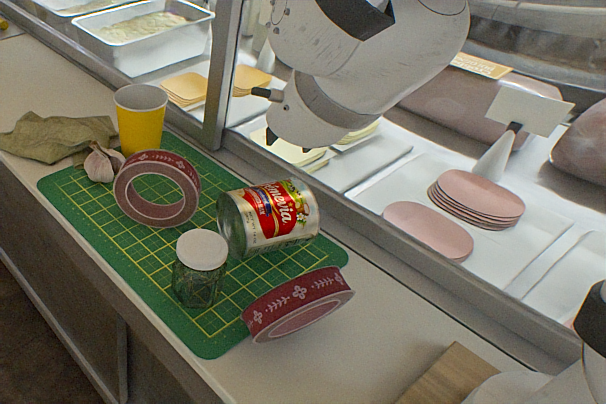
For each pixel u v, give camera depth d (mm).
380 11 278
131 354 939
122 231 612
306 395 453
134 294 541
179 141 766
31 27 1084
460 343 495
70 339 1173
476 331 506
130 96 719
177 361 526
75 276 934
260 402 448
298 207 535
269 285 548
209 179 693
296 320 493
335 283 428
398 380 464
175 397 842
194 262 468
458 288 531
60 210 642
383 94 341
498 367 475
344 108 362
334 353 486
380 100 347
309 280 423
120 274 559
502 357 483
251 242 529
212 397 491
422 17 296
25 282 1313
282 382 463
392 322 514
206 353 483
